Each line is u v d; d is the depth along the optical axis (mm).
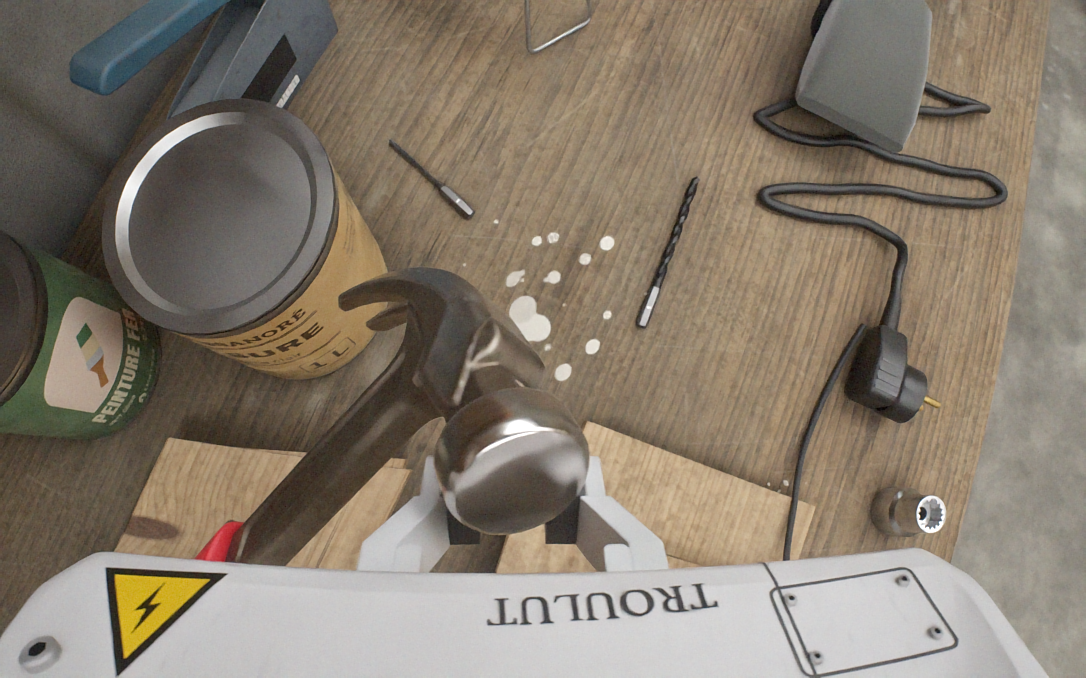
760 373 385
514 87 418
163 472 321
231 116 261
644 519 347
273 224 254
